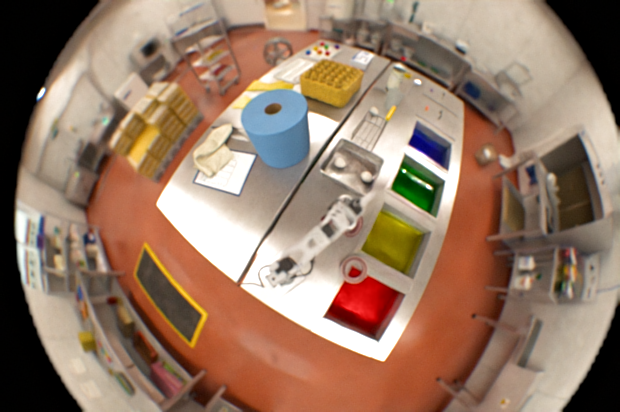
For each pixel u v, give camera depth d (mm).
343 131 783
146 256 1406
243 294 1395
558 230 665
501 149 1948
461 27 1068
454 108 883
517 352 495
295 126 515
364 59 878
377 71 940
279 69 923
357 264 635
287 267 387
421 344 1285
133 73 1474
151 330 1182
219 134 750
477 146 1895
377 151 760
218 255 633
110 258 1344
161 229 1507
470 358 1177
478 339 1241
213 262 625
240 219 671
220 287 1399
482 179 1752
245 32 2799
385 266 635
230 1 1757
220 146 742
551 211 741
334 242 658
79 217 1139
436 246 659
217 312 1336
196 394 1006
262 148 582
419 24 1480
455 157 777
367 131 787
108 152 1864
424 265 639
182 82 2222
